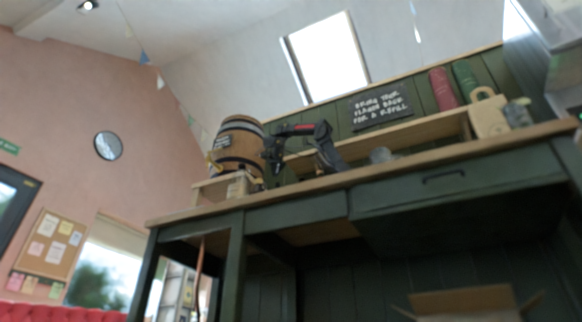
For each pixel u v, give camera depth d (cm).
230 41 532.0
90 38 433.4
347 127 194.6
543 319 109.9
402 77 195.7
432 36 457.9
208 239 154.6
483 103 130.0
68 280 354.6
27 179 346.5
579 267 113.0
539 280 115.9
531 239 117.7
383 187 105.6
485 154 97.1
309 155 173.8
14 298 308.3
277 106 557.6
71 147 396.2
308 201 116.0
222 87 568.5
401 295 133.0
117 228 442.4
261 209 123.6
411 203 99.5
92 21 397.8
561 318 108.1
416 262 137.2
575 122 87.0
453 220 104.7
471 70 162.4
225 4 437.5
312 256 155.4
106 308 3208.9
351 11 470.5
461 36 449.2
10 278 307.5
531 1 129.8
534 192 89.4
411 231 112.2
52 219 354.3
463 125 150.7
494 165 93.6
